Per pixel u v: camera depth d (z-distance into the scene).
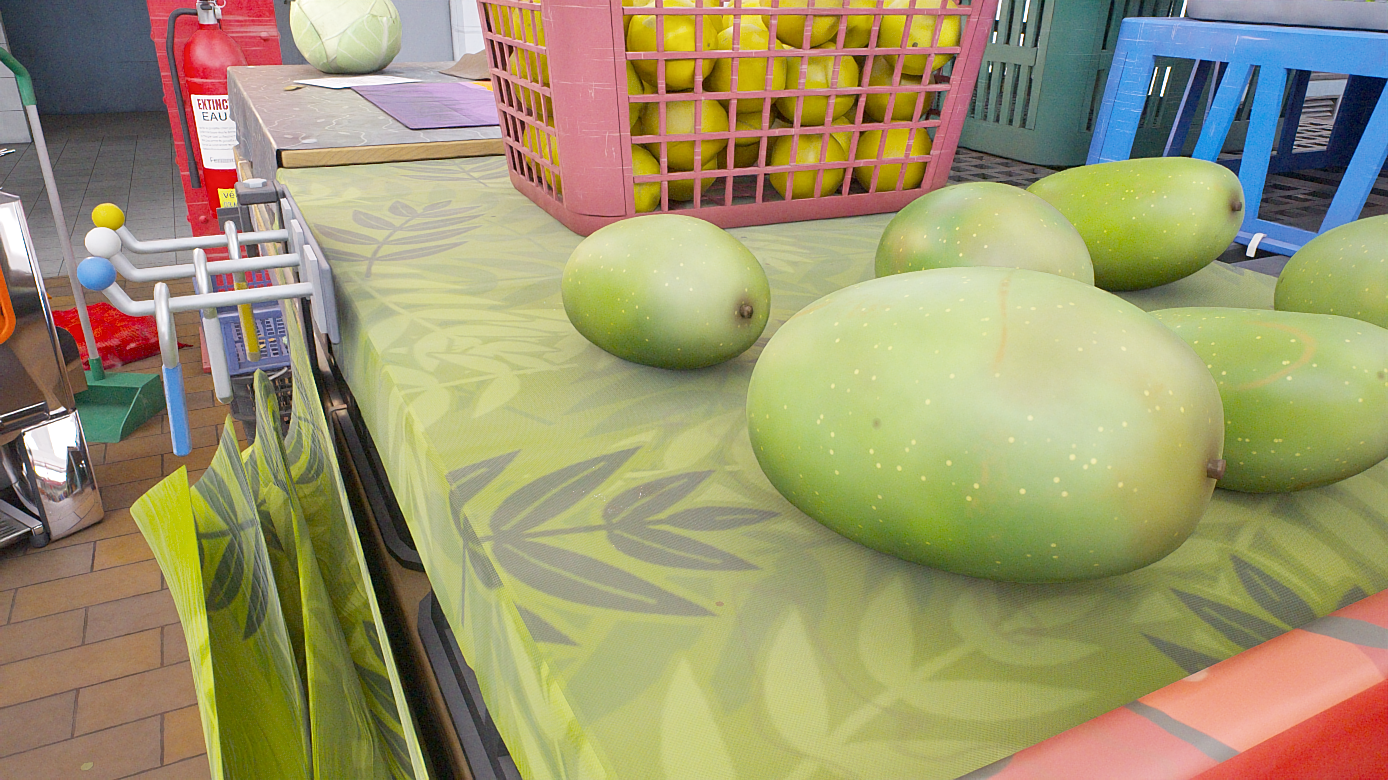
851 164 0.634
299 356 0.587
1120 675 0.233
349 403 0.556
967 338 0.226
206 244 0.528
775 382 0.261
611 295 0.371
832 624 0.249
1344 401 0.269
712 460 0.330
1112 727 0.169
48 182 2.289
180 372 0.427
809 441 0.250
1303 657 0.188
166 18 2.460
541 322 0.456
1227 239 0.470
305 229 0.491
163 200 4.760
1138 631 0.248
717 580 0.266
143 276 0.471
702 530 0.289
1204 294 0.515
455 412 0.361
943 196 0.402
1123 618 0.253
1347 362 0.271
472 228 0.612
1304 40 0.573
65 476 1.950
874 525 0.247
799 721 0.217
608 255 0.375
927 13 0.604
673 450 0.336
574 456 0.331
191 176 2.524
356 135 0.839
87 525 2.015
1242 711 0.173
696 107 0.569
